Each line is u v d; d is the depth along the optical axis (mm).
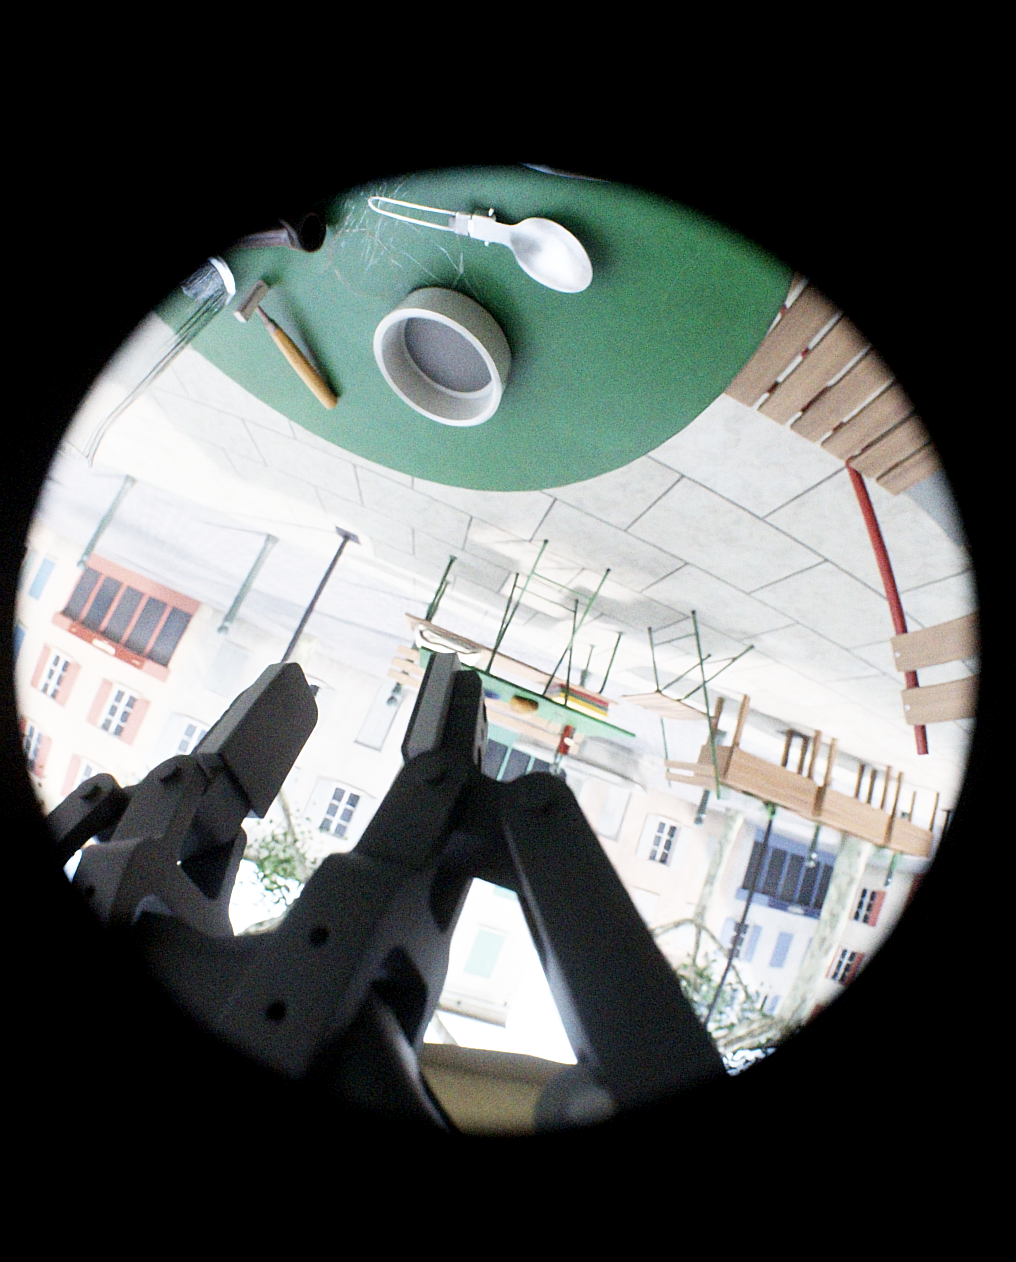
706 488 1283
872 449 478
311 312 328
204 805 78
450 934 68
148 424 2229
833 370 413
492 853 67
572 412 344
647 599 2119
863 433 465
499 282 257
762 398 925
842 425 478
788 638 1920
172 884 62
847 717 2491
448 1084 1193
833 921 5362
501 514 1885
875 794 4055
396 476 1905
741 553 1503
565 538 1873
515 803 65
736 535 1425
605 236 206
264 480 2457
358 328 332
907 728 2256
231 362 422
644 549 1726
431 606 2453
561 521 1762
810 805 2740
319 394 408
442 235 235
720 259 192
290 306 326
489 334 278
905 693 475
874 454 483
